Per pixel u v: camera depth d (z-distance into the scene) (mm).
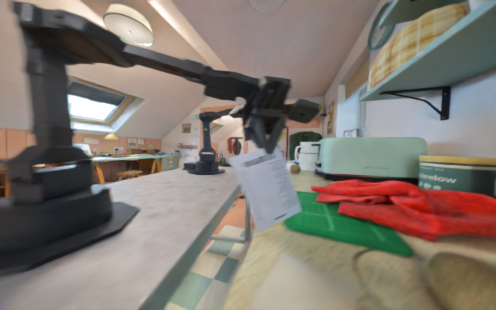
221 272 888
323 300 95
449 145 435
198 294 754
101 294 140
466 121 395
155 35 1480
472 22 220
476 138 372
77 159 262
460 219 179
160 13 1216
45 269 167
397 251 147
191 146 3043
